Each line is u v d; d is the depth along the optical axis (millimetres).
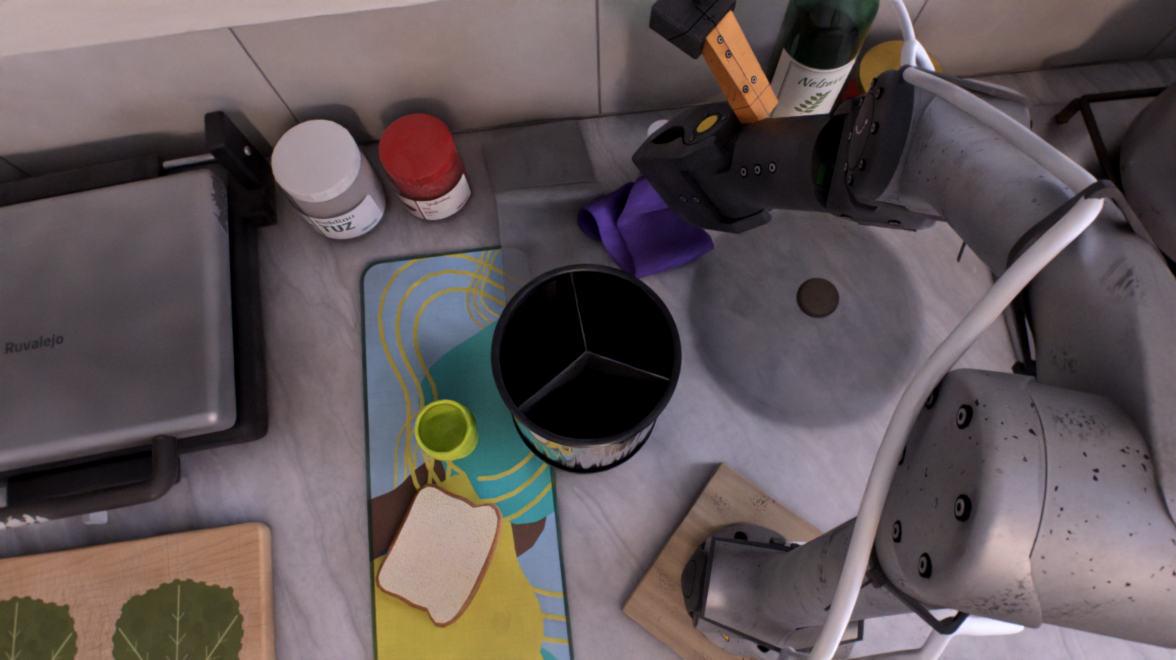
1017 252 221
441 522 635
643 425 499
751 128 518
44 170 739
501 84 700
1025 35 718
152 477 569
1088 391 207
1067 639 613
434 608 614
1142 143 652
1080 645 611
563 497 656
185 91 651
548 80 703
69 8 126
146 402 578
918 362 686
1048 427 180
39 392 582
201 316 599
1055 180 229
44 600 617
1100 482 173
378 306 709
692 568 523
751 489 644
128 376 585
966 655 611
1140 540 170
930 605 267
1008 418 181
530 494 654
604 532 647
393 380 687
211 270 613
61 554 628
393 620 626
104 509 568
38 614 614
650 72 709
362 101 698
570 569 638
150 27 133
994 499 173
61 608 615
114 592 618
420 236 733
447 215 722
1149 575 171
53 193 646
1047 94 767
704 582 505
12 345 594
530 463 662
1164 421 178
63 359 590
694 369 688
